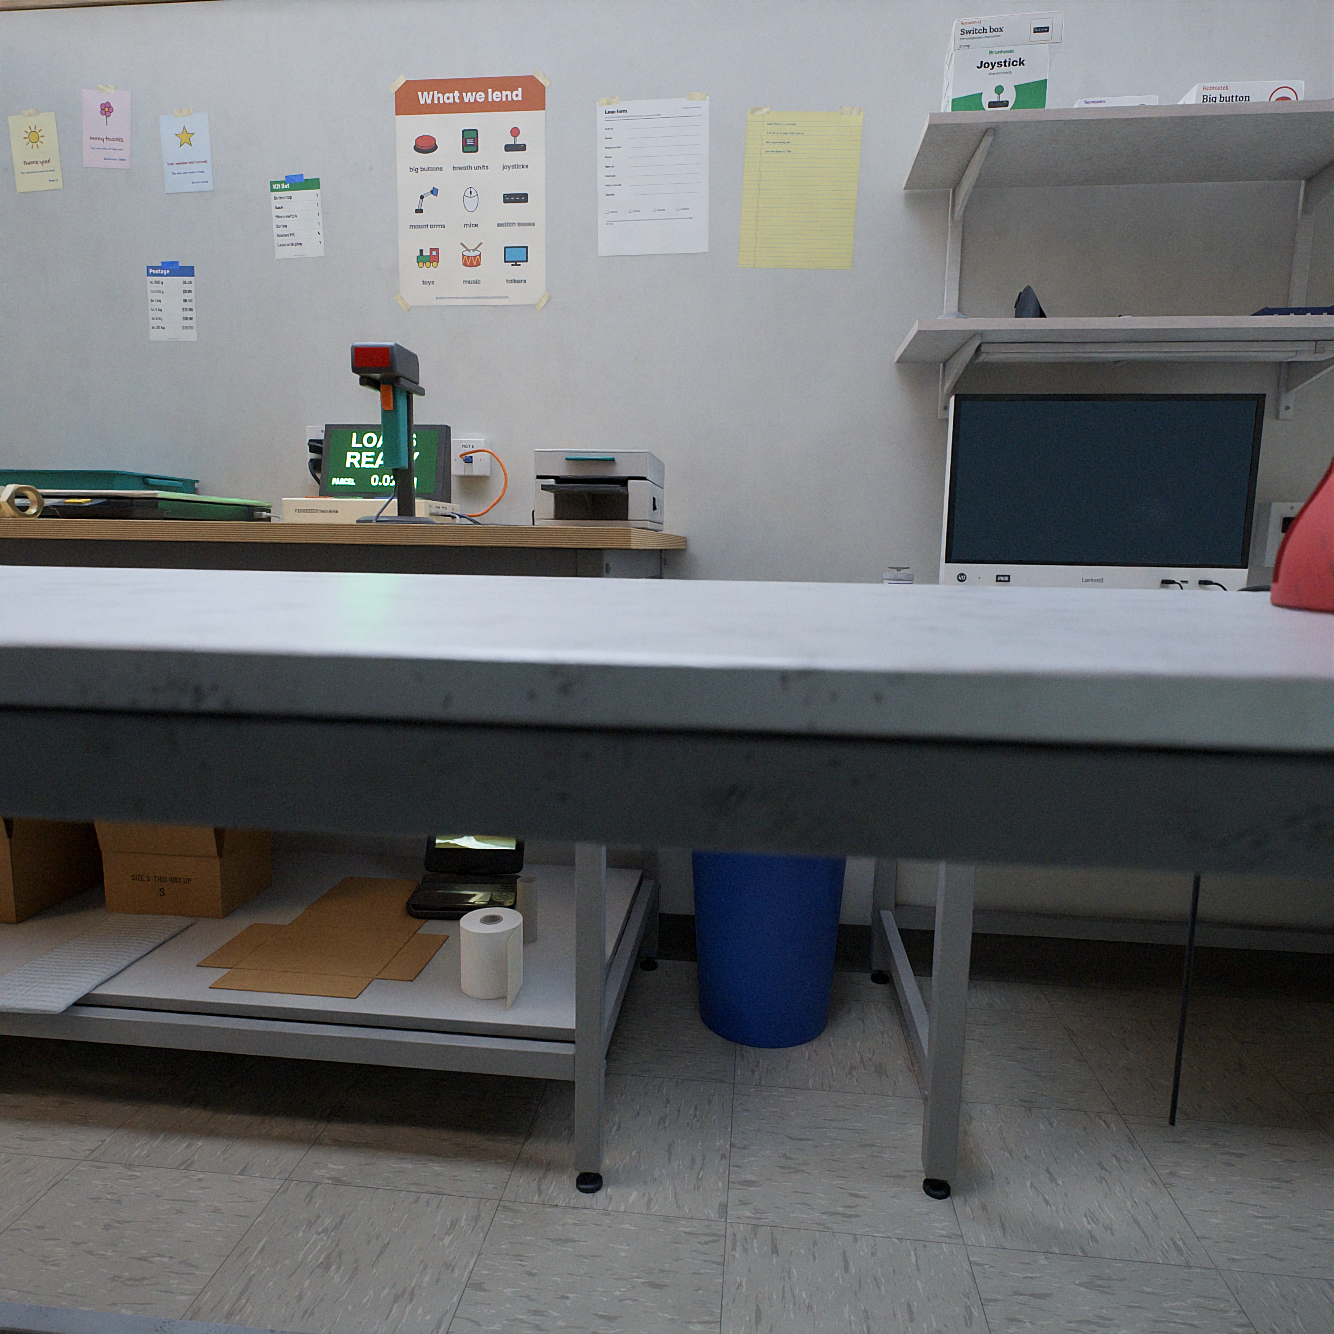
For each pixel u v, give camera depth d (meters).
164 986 1.311
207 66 1.754
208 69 1.754
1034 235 1.634
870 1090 1.447
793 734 0.196
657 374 1.740
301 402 1.824
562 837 0.198
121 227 1.815
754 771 0.192
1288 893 1.744
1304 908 1.744
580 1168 1.203
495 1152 1.284
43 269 1.845
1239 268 1.605
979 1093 1.444
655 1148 1.299
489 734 0.197
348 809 0.202
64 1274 1.059
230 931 1.499
